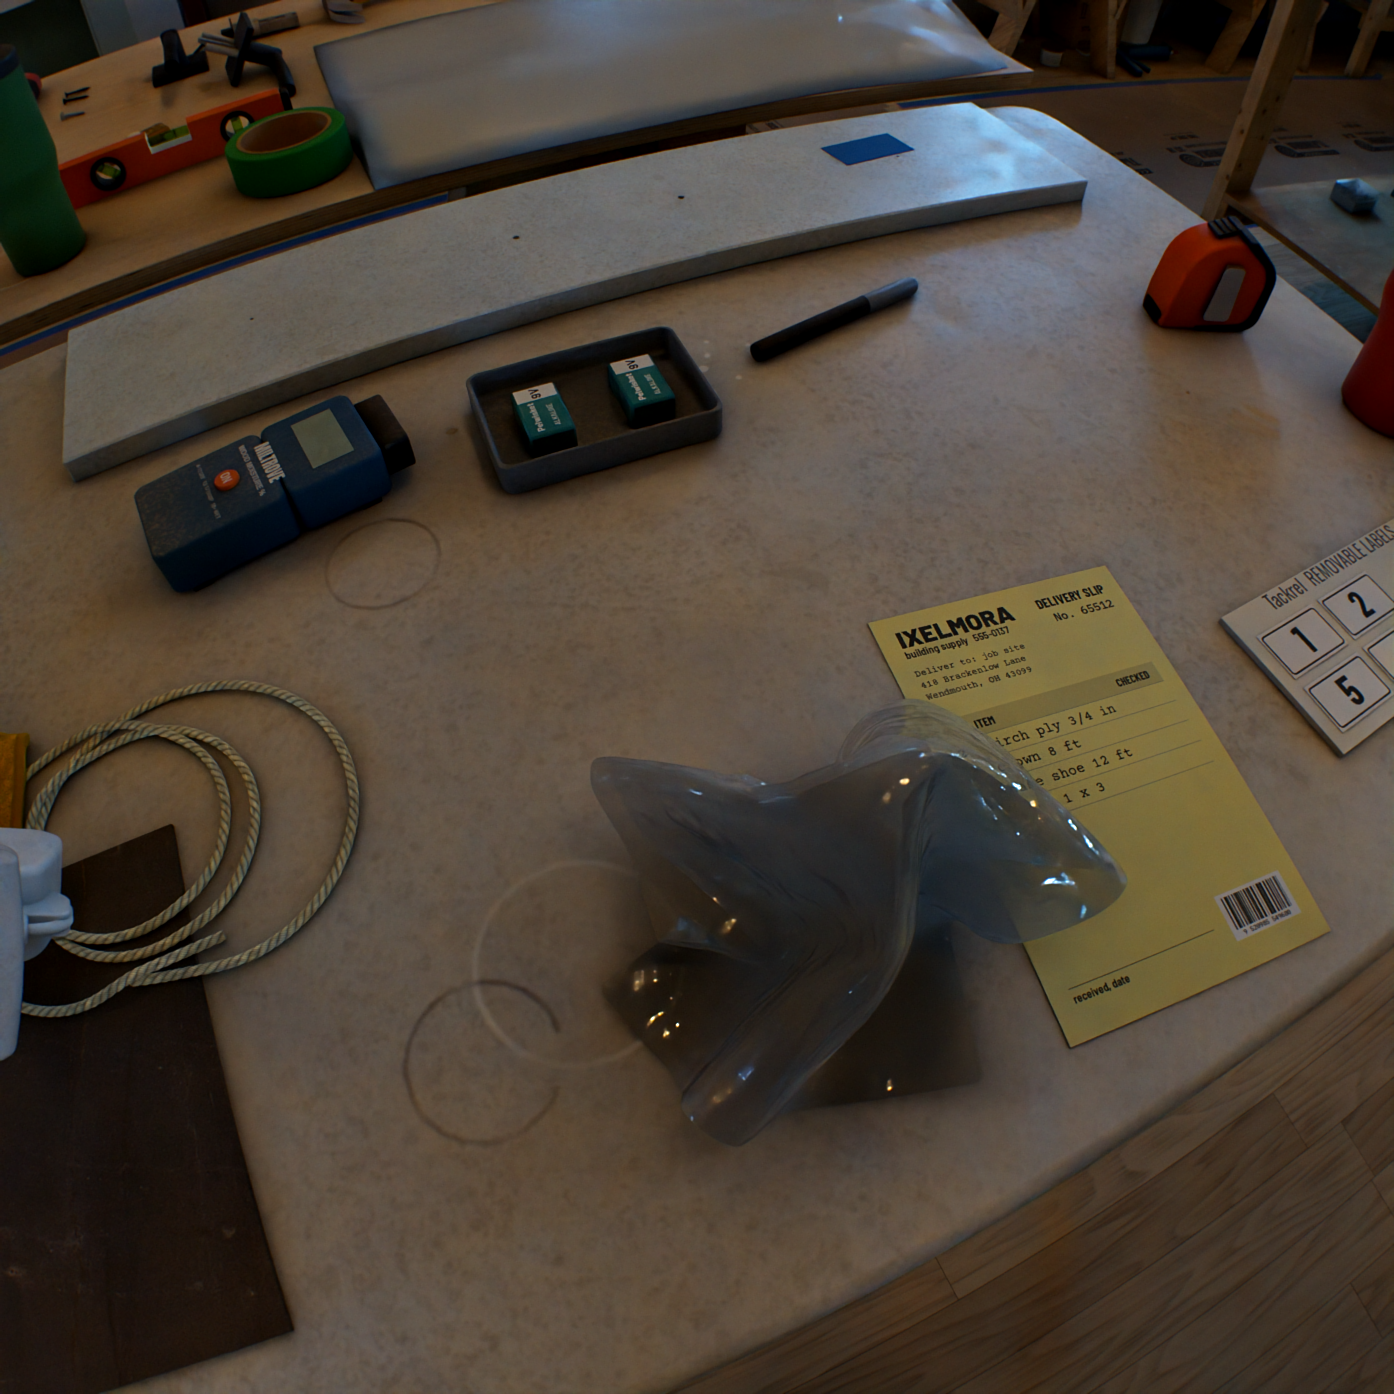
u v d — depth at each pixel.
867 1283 0.301
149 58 0.918
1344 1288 0.890
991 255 0.639
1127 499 0.502
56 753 0.411
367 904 0.377
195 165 0.722
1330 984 0.353
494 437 0.522
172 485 0.467
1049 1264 0.934
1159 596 0.464
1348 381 0.553
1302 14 1.352
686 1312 0.295
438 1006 0.355
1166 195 0.710
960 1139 0.326
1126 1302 0.905
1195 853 0.386
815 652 0.445
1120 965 0.360
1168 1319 0.891
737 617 0.456
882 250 0.639
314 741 0.419
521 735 0.421
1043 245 0.650
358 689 0.435
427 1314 0.293
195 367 0.548
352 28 0.907
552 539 0.484
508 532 0.488
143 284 0.637
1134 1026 0.347
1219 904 0.373
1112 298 0.614
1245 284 0.563
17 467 0.532
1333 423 0.548
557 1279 0.301
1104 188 0.709
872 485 0.505
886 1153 0.324
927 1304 0.917
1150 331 0.593
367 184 0.676
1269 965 0.358
